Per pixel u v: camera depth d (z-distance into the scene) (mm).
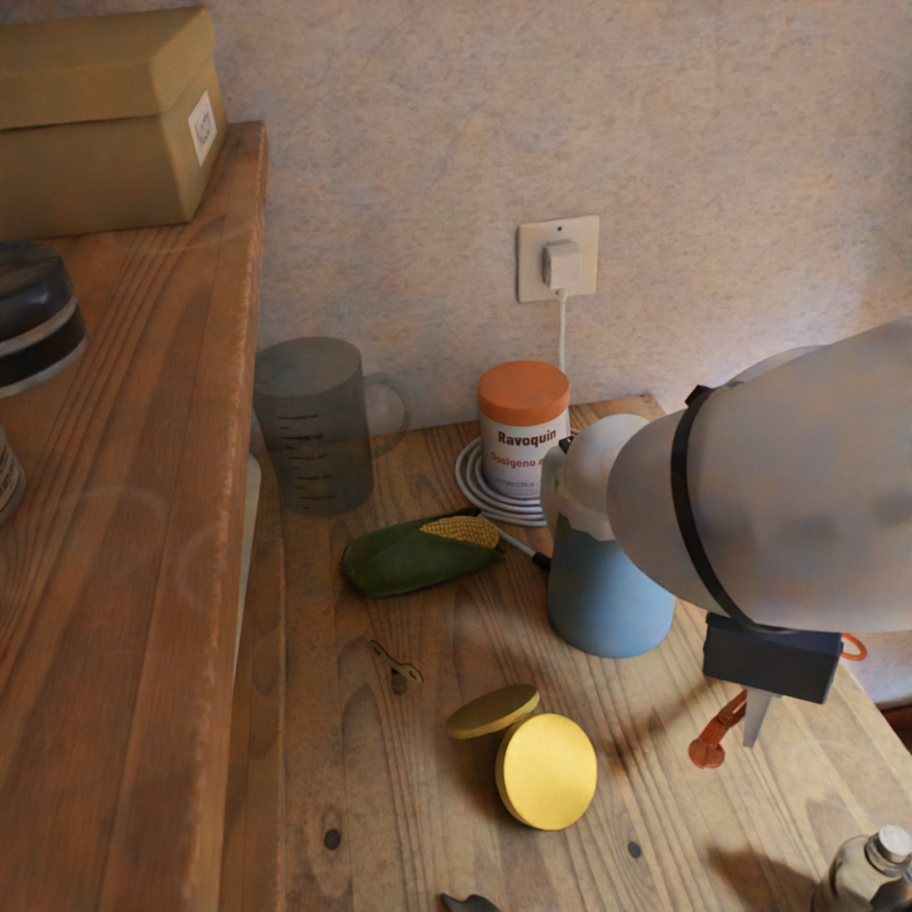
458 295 790
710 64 693
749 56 694
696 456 230
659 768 533
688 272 818
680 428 236
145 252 386
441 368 840
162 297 341
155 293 345
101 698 172
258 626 640
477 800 524
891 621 197
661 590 574
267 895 469
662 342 867
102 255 387
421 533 652
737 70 700
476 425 875
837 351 205
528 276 782
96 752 161
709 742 480
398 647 632
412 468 821
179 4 601
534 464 739
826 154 763
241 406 274
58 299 287
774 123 735
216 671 180
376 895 480
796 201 788
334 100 660
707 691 578
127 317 328
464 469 813
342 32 630
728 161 751
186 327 316
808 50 699
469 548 657
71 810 152
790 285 848
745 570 217
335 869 494
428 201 726
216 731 172
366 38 636
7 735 166
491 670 608
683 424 236
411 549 645
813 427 191
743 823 499
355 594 683
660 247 795
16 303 270
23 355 279
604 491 519
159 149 390
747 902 461
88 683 176
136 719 167
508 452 734
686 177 753
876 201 803
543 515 694
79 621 191
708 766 465
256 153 514
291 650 638
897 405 183
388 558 641
